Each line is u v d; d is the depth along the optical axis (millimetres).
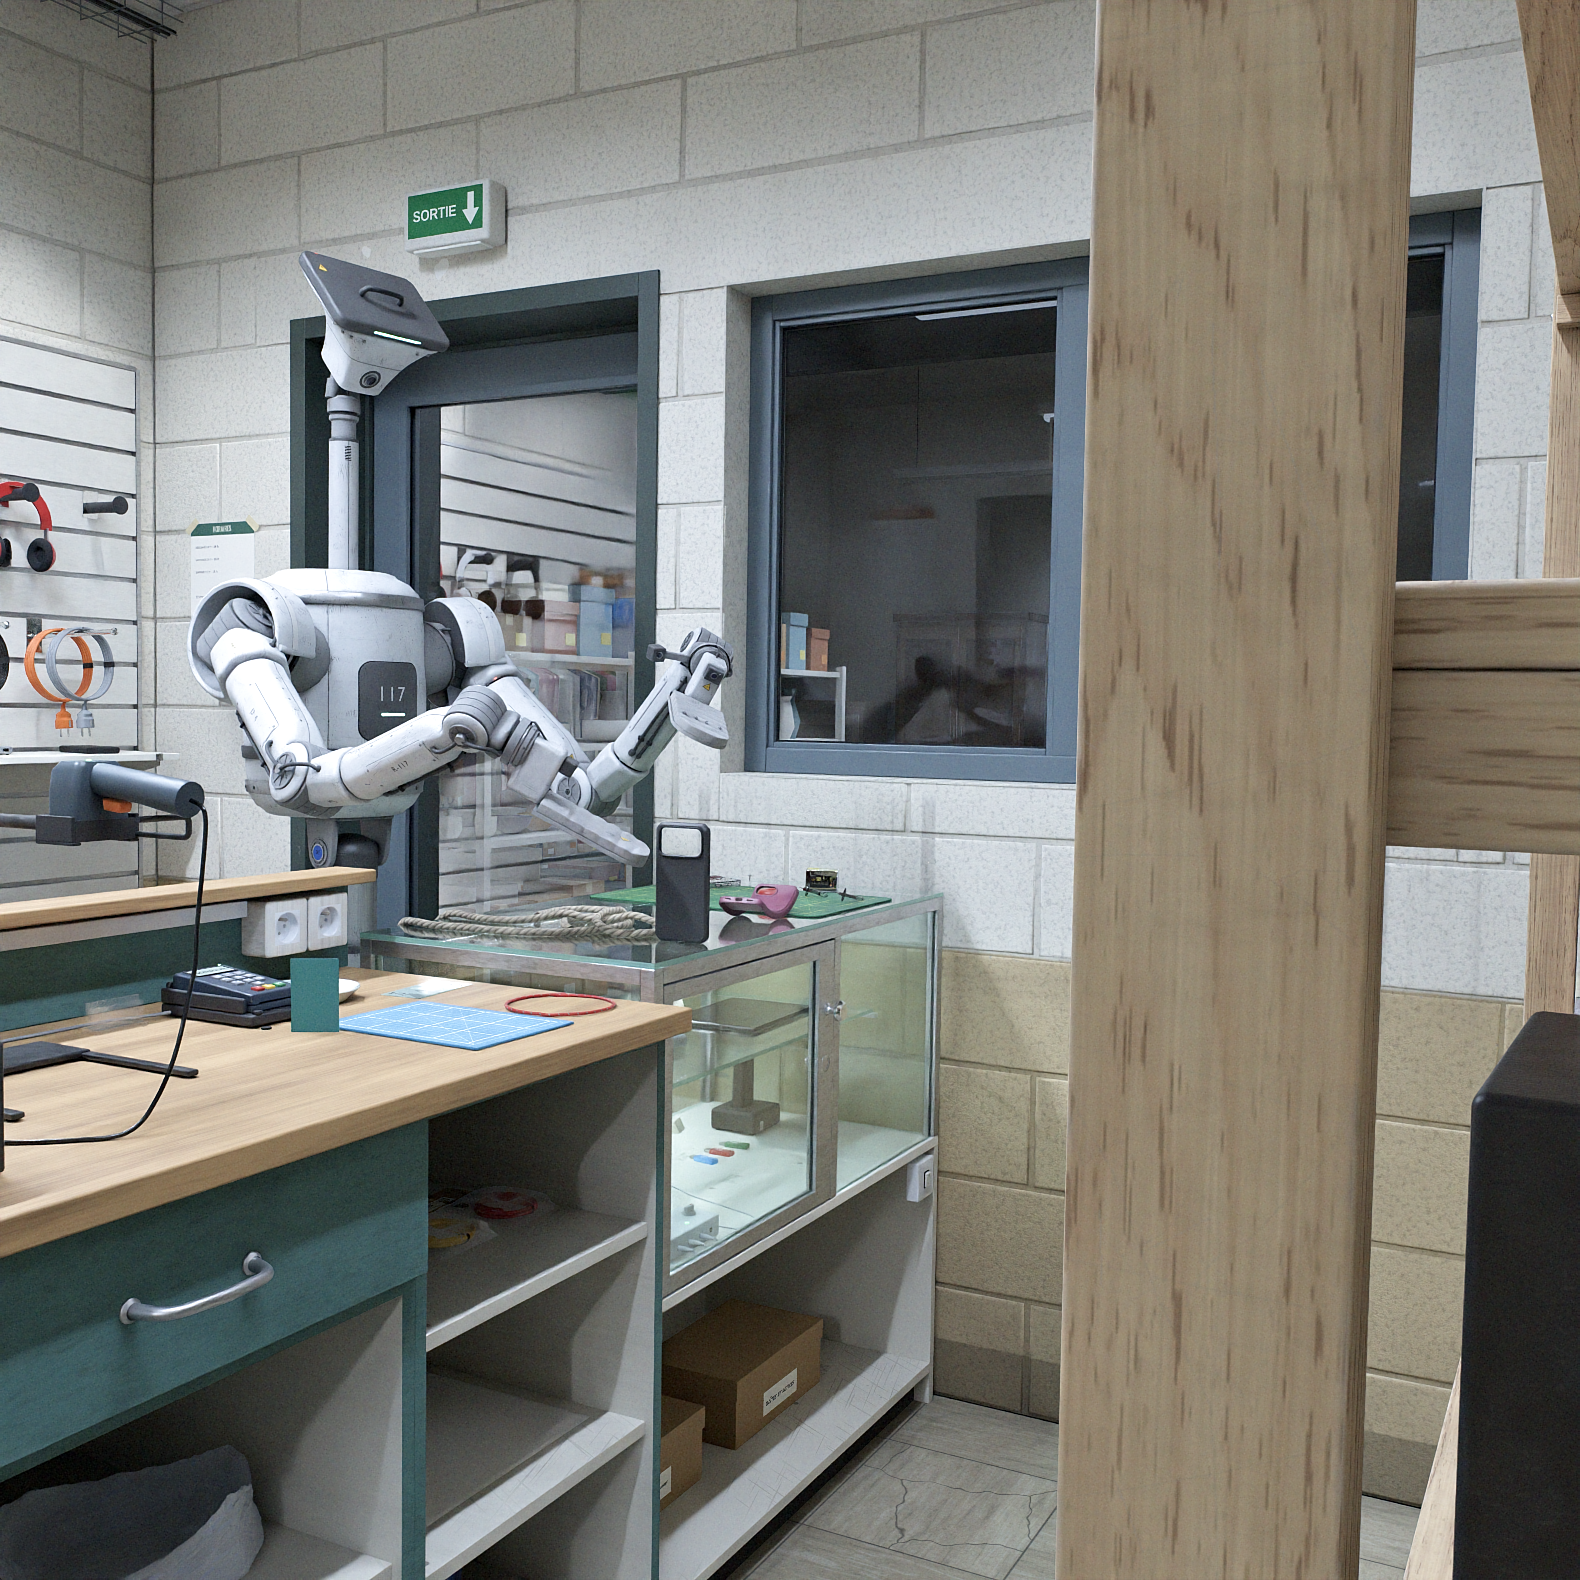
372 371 2778
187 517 3793
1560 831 239
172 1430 1764
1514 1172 396
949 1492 2593
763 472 3159
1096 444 248
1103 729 250
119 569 3737
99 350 3690
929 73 2859
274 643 2566
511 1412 2054
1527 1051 452
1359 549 231
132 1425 1795
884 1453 2725
